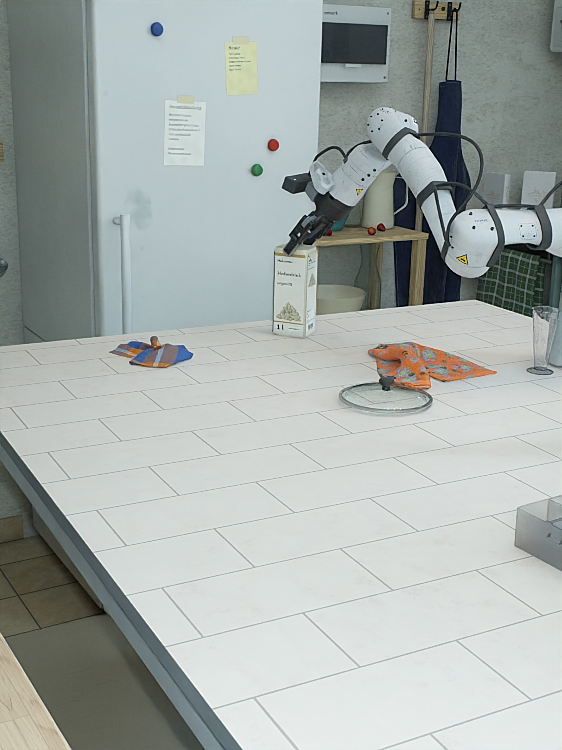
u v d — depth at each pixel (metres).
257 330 2.233
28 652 2.166
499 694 0.946
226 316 2.624
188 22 2.370
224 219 2.549
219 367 1.951
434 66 3.540
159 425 1.628
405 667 0.985
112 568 1.163
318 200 2.072
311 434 1.606
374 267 3.579
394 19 3.410
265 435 1.596
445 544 1.243
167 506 1.330
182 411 1.697
